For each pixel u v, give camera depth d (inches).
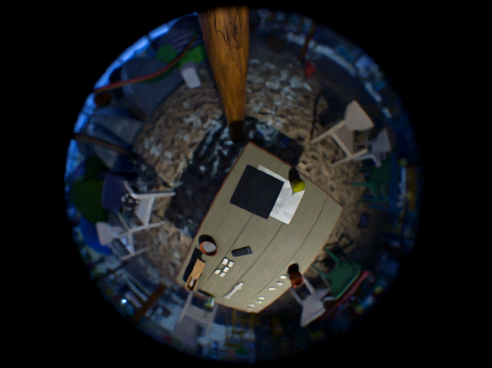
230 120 31.37
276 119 50.58
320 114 50.92
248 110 50.83
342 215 48.12
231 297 18.47
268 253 19.07
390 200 22.36
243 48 7.95
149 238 48.28
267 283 18.68
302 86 51.95
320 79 53.02
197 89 52.04
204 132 50.55
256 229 19.30
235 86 17.19
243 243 19.20
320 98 51.62
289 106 50.92
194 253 19.12
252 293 18.54
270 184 19.56
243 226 19.35
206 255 19.10
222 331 42.61
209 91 51.80
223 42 6.11
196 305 45.54
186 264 18.97
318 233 19.12
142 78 19.92
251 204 19.44
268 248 19.12
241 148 49.26
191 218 48.92
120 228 32.24
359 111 22.51
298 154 49.81
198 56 44.13
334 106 51.33
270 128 50.48
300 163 49.49
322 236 19.07
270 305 45.63
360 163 49.41
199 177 49.55
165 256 47.71
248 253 18.83
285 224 19.31
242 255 18.89
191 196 49.13
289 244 19.12
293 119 50.52
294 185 17.62
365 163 49.41
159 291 36.60
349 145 33.00
